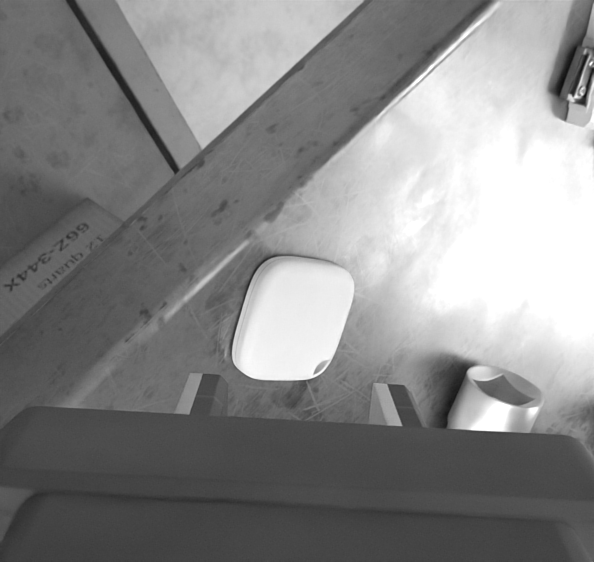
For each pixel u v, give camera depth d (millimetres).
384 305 302
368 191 273
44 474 130
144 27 1101
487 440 145
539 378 381
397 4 283
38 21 820
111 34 876
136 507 127
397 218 286
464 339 337
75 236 896
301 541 121
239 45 1187
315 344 281
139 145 938
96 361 251
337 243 276
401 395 202
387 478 132
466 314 331
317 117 269
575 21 288
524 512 129
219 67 1186
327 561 117
